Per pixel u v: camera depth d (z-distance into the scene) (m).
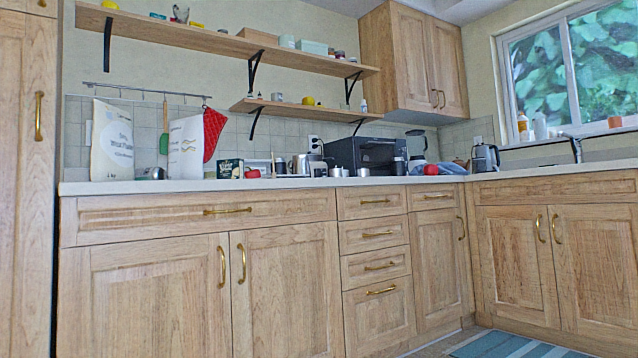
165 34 1.691
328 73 2.362
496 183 1.976
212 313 1.208
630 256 1.500
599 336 1.579
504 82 2.650
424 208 1.908
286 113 2.073
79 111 1.548
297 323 1.391
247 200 1.331
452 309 1.945
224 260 1.211
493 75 2.631
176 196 1.187
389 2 2.363
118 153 1.144
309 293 1.438
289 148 2.146
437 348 1.850
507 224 1.926
